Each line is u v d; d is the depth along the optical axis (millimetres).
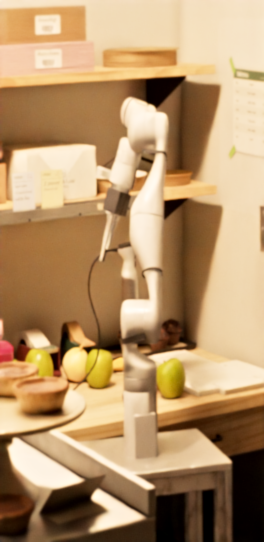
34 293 4805
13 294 4765
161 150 3849
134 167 4192
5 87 4677
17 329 4785
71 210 4484
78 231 4867
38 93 4740
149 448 3791
